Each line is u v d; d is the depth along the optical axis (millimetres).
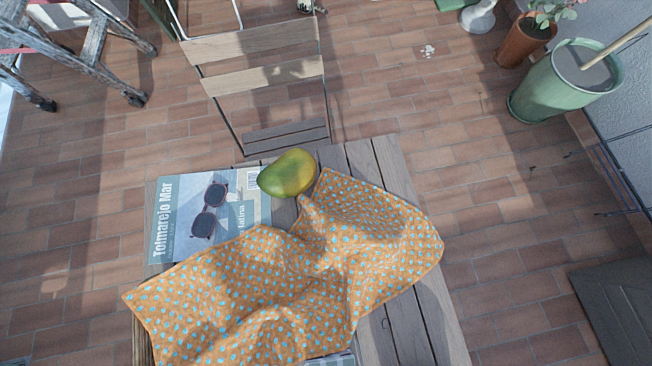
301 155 440
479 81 1457
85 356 1039
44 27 1471
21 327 1074
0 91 1454
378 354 414
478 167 1291
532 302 1093
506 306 1089
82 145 1343
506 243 1172
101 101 1429
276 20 1614
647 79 1042
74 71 1496
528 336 1053
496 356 1031
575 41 1120
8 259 1162
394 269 450
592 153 1297
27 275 1139
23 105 1423
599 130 1252
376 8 1642
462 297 1101
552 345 1042
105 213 1226
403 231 448
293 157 428
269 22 1609
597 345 1041
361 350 416
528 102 1239
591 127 1276
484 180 1269
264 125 1374
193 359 373
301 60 663
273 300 435
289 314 427
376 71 1484
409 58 1512
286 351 393
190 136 1356
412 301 439
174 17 1463
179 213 486
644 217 1139
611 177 1116
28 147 1341
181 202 493
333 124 1374
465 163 1298
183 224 479
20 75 1237
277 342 400
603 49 998
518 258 1150
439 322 428
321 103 1416
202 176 509
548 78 1099
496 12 1625
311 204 408
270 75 675
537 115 1267
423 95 1429
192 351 378
